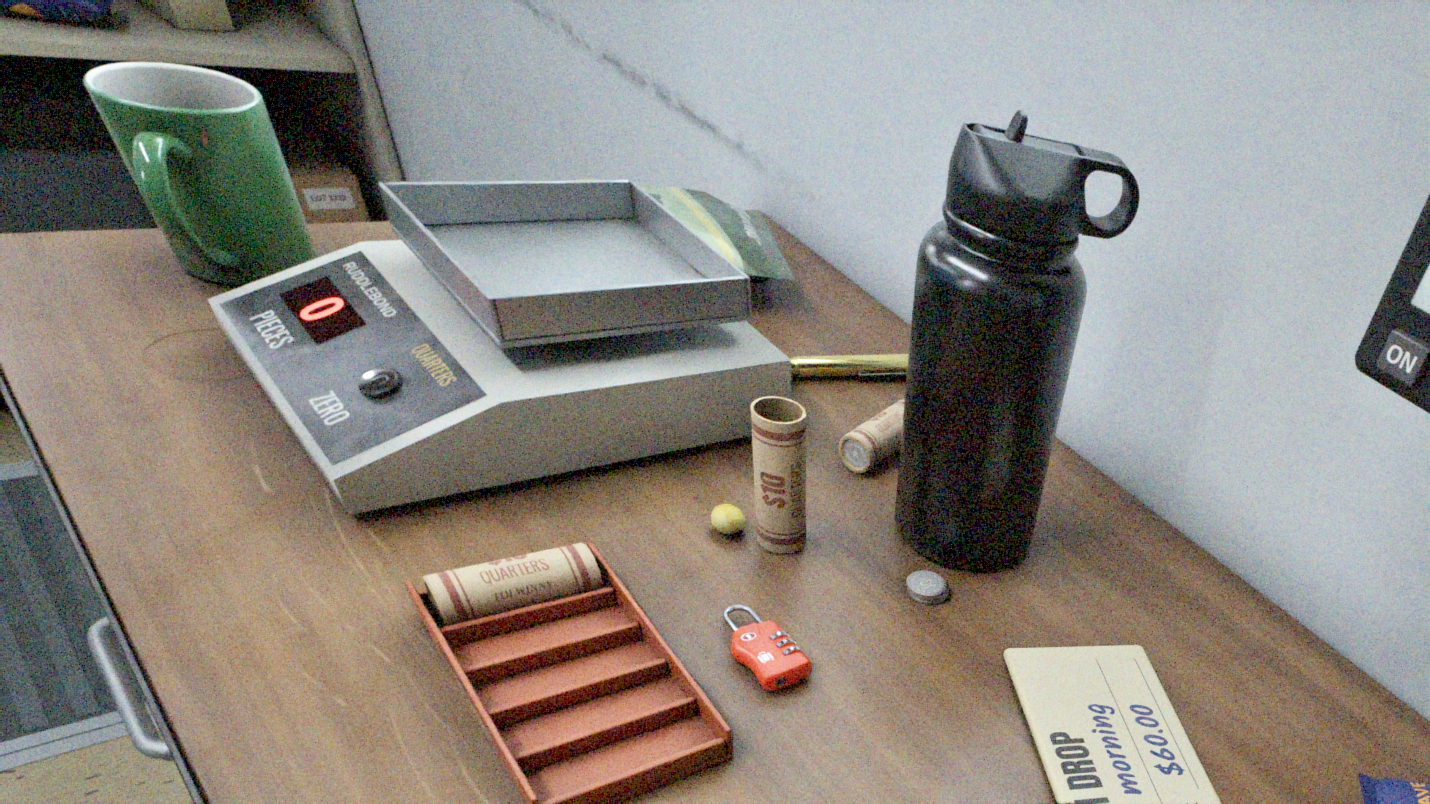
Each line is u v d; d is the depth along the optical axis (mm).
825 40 691
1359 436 518
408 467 448
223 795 339
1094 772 448
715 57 798
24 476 1364
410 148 1480
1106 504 636
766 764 411
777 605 484
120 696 437
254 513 437
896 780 424
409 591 403
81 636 1207
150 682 366
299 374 466
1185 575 600
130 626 378
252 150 521
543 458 492
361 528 448
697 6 786
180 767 344
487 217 541
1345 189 467
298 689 378
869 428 577
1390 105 437
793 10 703
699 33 800
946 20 603
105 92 501
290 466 465
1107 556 592
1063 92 562
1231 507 602
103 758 1105
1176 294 564
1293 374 531
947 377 456
